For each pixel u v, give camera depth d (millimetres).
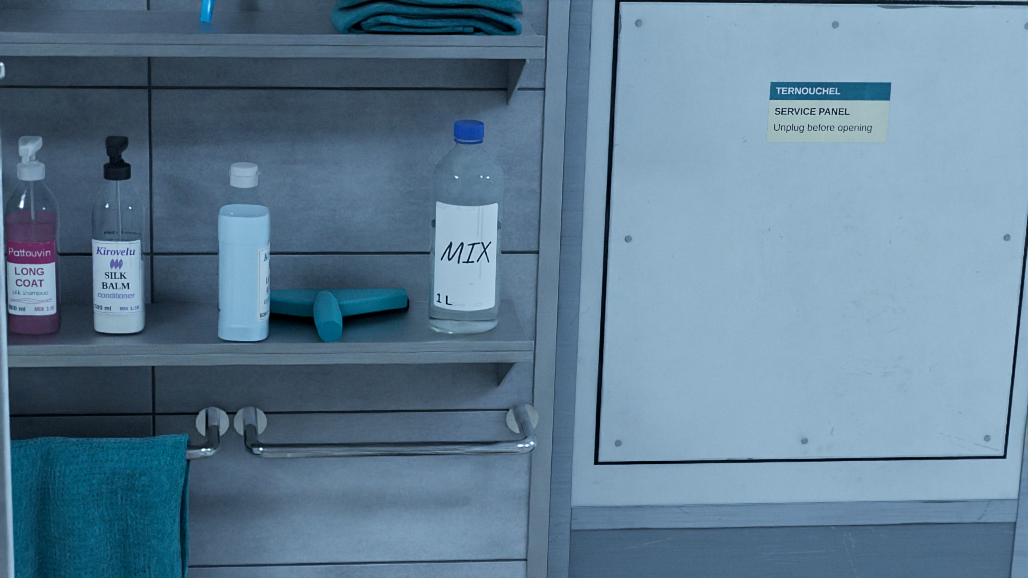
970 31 2957
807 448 3099
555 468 3066
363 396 2945
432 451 2860
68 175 2818
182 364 2710
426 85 2837
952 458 3132
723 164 2970
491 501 3007
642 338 3026
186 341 2749
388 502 2991
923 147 2995
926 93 2974
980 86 2980
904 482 3135
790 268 3022
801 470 3112
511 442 2874
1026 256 3058
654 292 3010
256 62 2804
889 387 3088
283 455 2840
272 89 2816
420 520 3004
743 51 2929
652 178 2964
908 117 2981
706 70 2931
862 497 3134
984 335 3082
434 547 3017
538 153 2879
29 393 2892
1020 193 3029
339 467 2969
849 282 3037
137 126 2810
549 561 3105
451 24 2658
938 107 2981
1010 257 3053
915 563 3173
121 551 2851
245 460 2951
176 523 2838
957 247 3041
